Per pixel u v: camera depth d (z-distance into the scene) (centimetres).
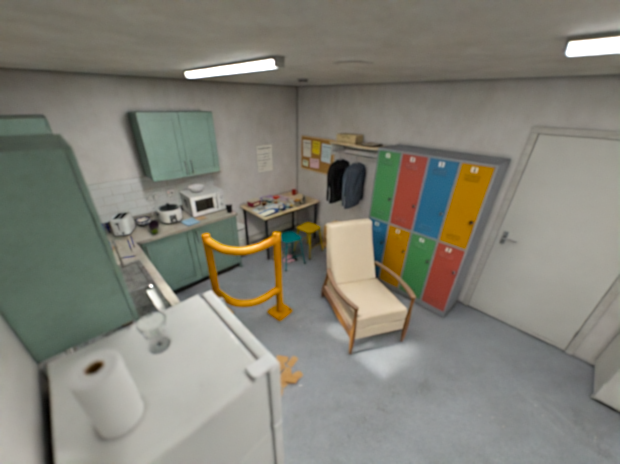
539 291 266.6
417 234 296.8
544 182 237.6
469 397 224.0
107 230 296.7
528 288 272.8
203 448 77.9
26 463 60.2
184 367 88.9
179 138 294.3
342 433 198.4
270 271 384.1
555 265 250.6
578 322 251.6
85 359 66.3
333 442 193.0
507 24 75.2
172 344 97.1
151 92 287.5
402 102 306.0
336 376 239.3
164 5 64.3
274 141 422.5
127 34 94.5
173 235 302.6
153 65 183.8
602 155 207.5
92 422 66.8
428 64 157.3
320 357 256.7
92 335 99.6
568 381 238.2
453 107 270.5
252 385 84.2
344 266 295.2
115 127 276.6
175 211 310.0
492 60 138.8
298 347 266.8
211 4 63.1
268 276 373.2
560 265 247.9
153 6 65.1
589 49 85.1
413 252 307.8
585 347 253.6
